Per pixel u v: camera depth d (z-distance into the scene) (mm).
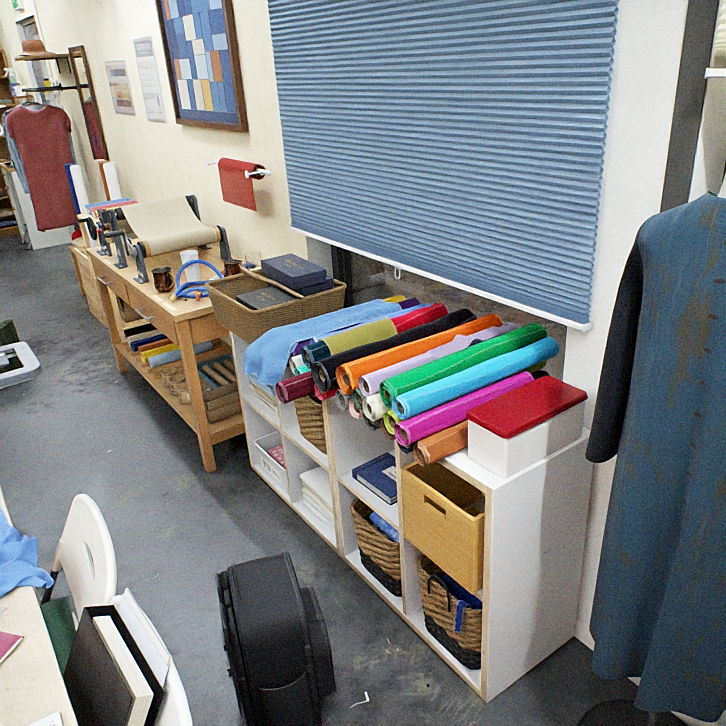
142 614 1226
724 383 1101
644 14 1324
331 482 2327
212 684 2004
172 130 3695
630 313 1262
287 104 2514
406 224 2129
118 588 2398
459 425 1706
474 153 1789
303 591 1885
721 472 1166
